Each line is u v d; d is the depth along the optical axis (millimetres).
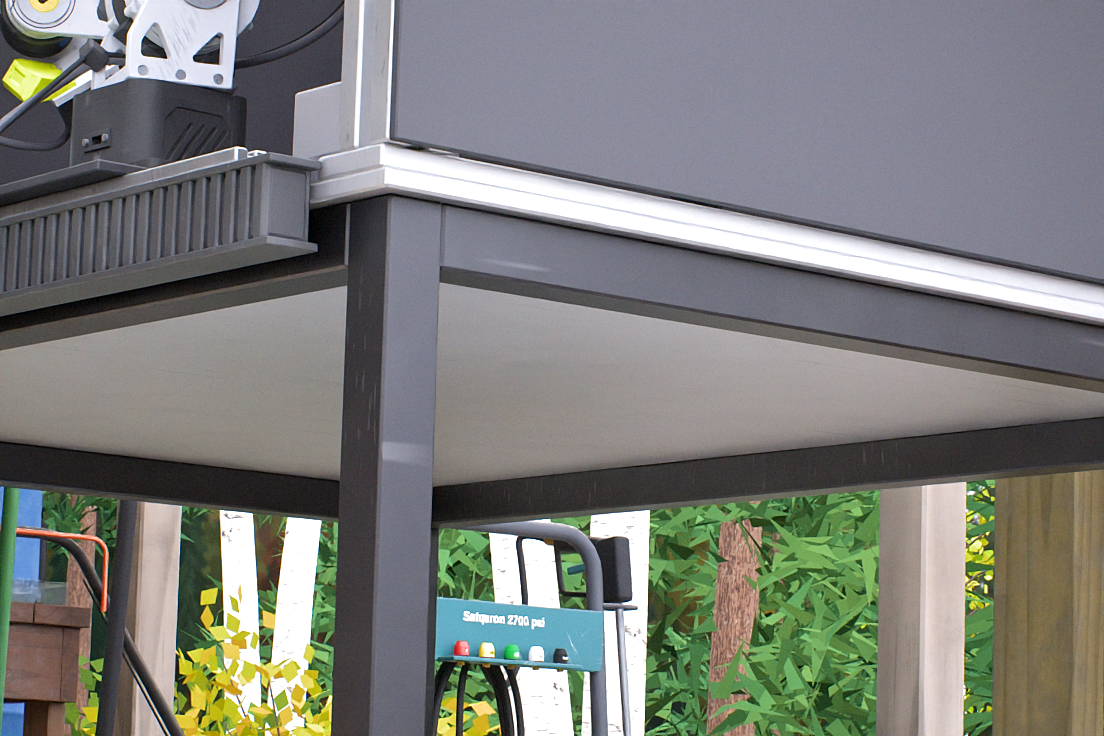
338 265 1552
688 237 1635
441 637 4619
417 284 1533
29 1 2194
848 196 1704
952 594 4532
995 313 1794
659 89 1623
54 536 5824
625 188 2709
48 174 1740
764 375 2084
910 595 4511
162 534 6014
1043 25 1820
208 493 2674
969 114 1772
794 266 1693
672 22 1634
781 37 1683
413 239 1534
